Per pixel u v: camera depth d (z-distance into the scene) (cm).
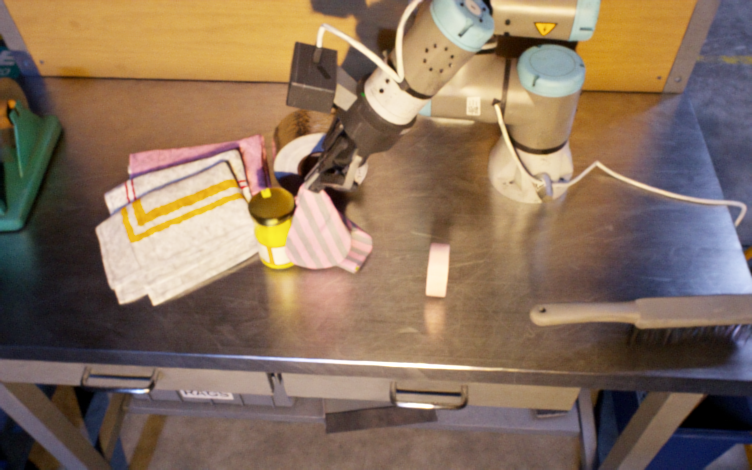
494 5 67.3
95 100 116.4
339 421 144.6
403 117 69.2
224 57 115.1
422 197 100.8
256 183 98.1
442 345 84.8
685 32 105.9
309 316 87.8
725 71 254.0
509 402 96.0
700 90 247.3
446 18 60.5
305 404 147.7
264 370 86.5
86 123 112.6
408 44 64.1
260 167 99.2
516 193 98.9
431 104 90.8
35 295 90.6
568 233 95.9
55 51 116.3
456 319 87.2
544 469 159.9
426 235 96.1
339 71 68.7
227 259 93.0
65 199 101.7
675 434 127.6
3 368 97.7
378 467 160.8
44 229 98.0
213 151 103.1
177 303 89.4
